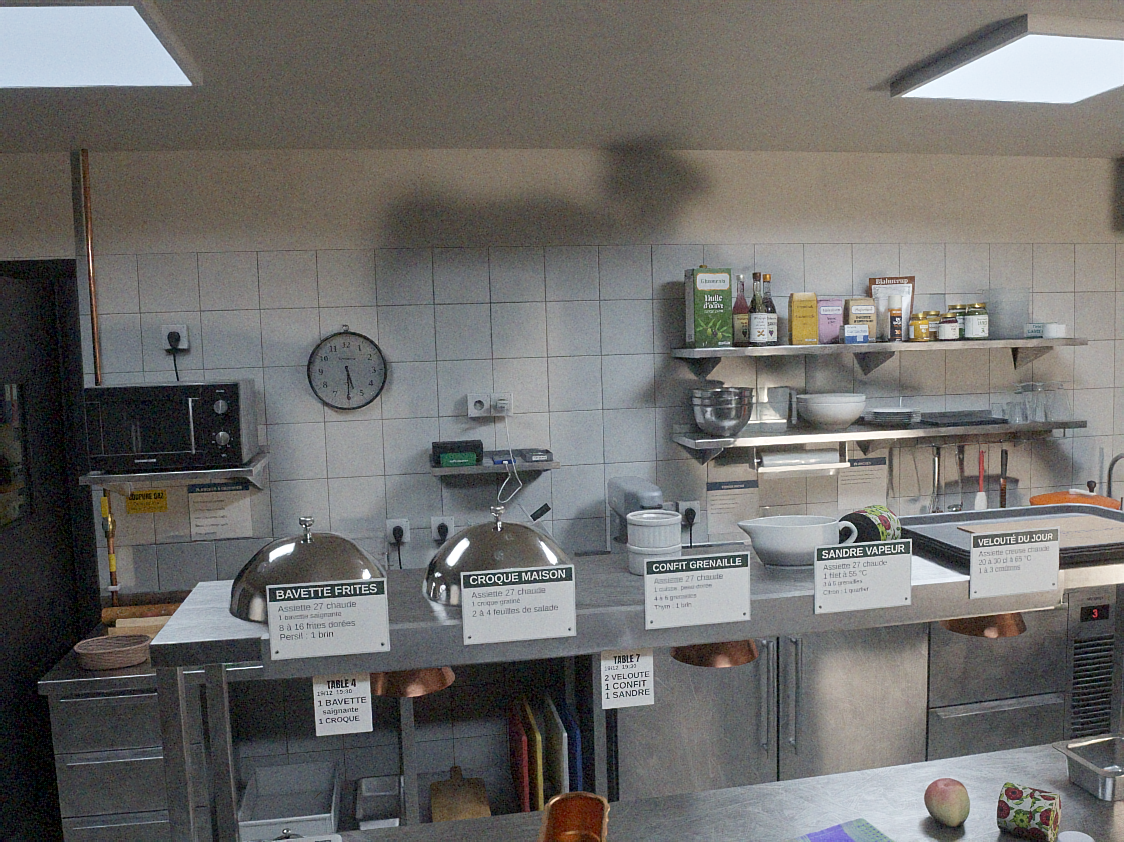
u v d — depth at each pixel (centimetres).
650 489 310.2
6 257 310.7
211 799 282.9
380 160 329.9
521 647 129.2
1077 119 307.3
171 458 286.1
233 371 327.0
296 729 341.0
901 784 180.4
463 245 337.4
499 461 328.0
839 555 135.9
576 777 307.8
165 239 319.4
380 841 165.9
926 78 242.6
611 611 130.9
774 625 135.5
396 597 143.0
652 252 349.7
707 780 302.6
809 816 169.8
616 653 133.5
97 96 245.8
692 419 357.7
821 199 359.7
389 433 338.3
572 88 258.5
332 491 336.4
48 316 311.2
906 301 354.0
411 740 287.7
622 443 353.7
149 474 284.0
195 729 274.9
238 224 323.3
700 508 361.2
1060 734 325.3
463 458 325.7
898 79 256.0
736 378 359.5
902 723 313.5
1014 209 374.5
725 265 355.1
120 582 325.3
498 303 341.3
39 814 279.1
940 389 375.1
